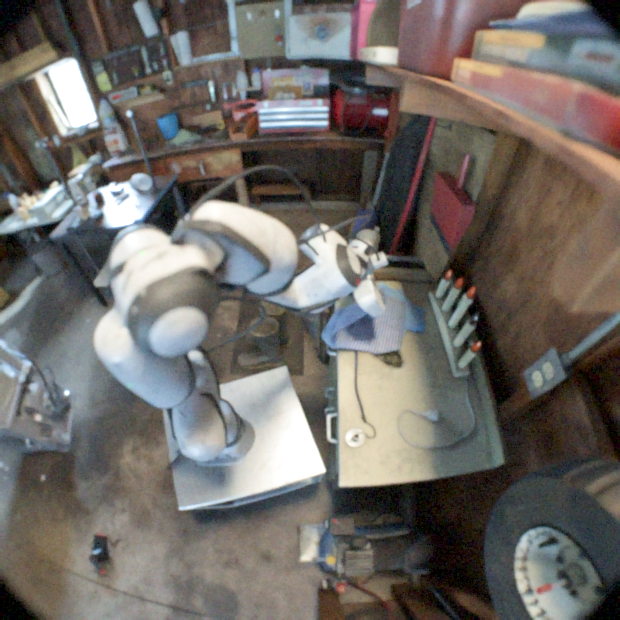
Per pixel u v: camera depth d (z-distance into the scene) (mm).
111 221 1357
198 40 1495
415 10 356
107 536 970
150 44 1402
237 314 1927
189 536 1040
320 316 1250
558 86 133
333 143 1740
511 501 346
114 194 1563
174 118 1852
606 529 170
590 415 332
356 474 610
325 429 1436
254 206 2752
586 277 144
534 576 265
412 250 1372
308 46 1268
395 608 749
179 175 1887
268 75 1626
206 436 467
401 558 714
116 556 911
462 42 294
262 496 1095
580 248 148
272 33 1503
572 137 147
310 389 1586
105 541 916
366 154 1795
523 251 646
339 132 1767
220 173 1903
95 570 842
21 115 1644
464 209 720
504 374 734
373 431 679
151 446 1332
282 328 1566
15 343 1726
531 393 467
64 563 828
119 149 1968
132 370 321
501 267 764
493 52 228
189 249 308
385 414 707
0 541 808
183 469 735
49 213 1658
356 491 1218
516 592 266
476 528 707
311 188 2716
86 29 1236
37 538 874
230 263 337
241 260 343
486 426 653
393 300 923
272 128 1769
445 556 851
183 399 427
